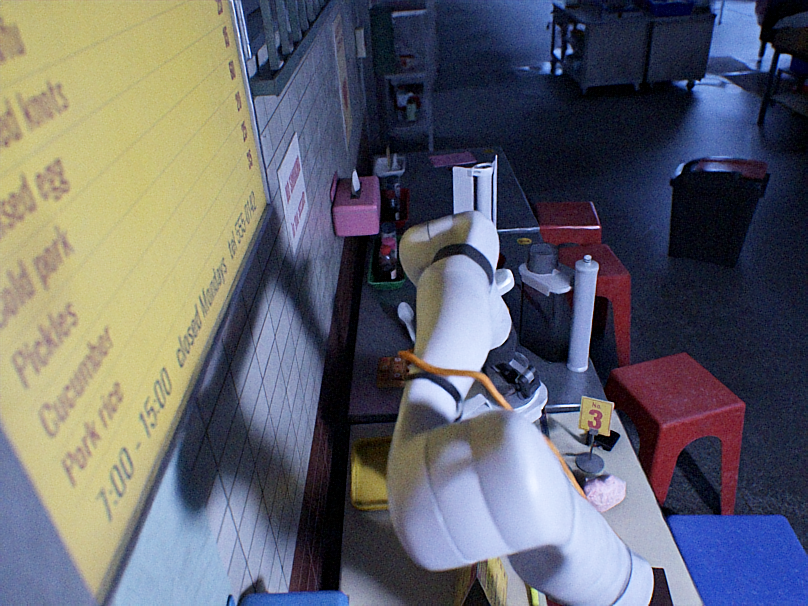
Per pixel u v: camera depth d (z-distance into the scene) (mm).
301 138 1238
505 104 6185
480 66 7643
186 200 581
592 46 5931
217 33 707
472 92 6652
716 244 3300
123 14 473
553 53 7197
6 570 241
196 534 571
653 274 3312
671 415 1780
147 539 473
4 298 319
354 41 2662
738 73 6548
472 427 417
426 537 402
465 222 656
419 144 5349
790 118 5245
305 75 1331
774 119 5252
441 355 521
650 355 2747
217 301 652
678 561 1105
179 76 581
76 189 393
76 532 371
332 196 1615
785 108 5475
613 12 5952
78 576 289
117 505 421
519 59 7816
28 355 335
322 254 1422
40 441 341
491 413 426
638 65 6020
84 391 388
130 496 440
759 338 2794
